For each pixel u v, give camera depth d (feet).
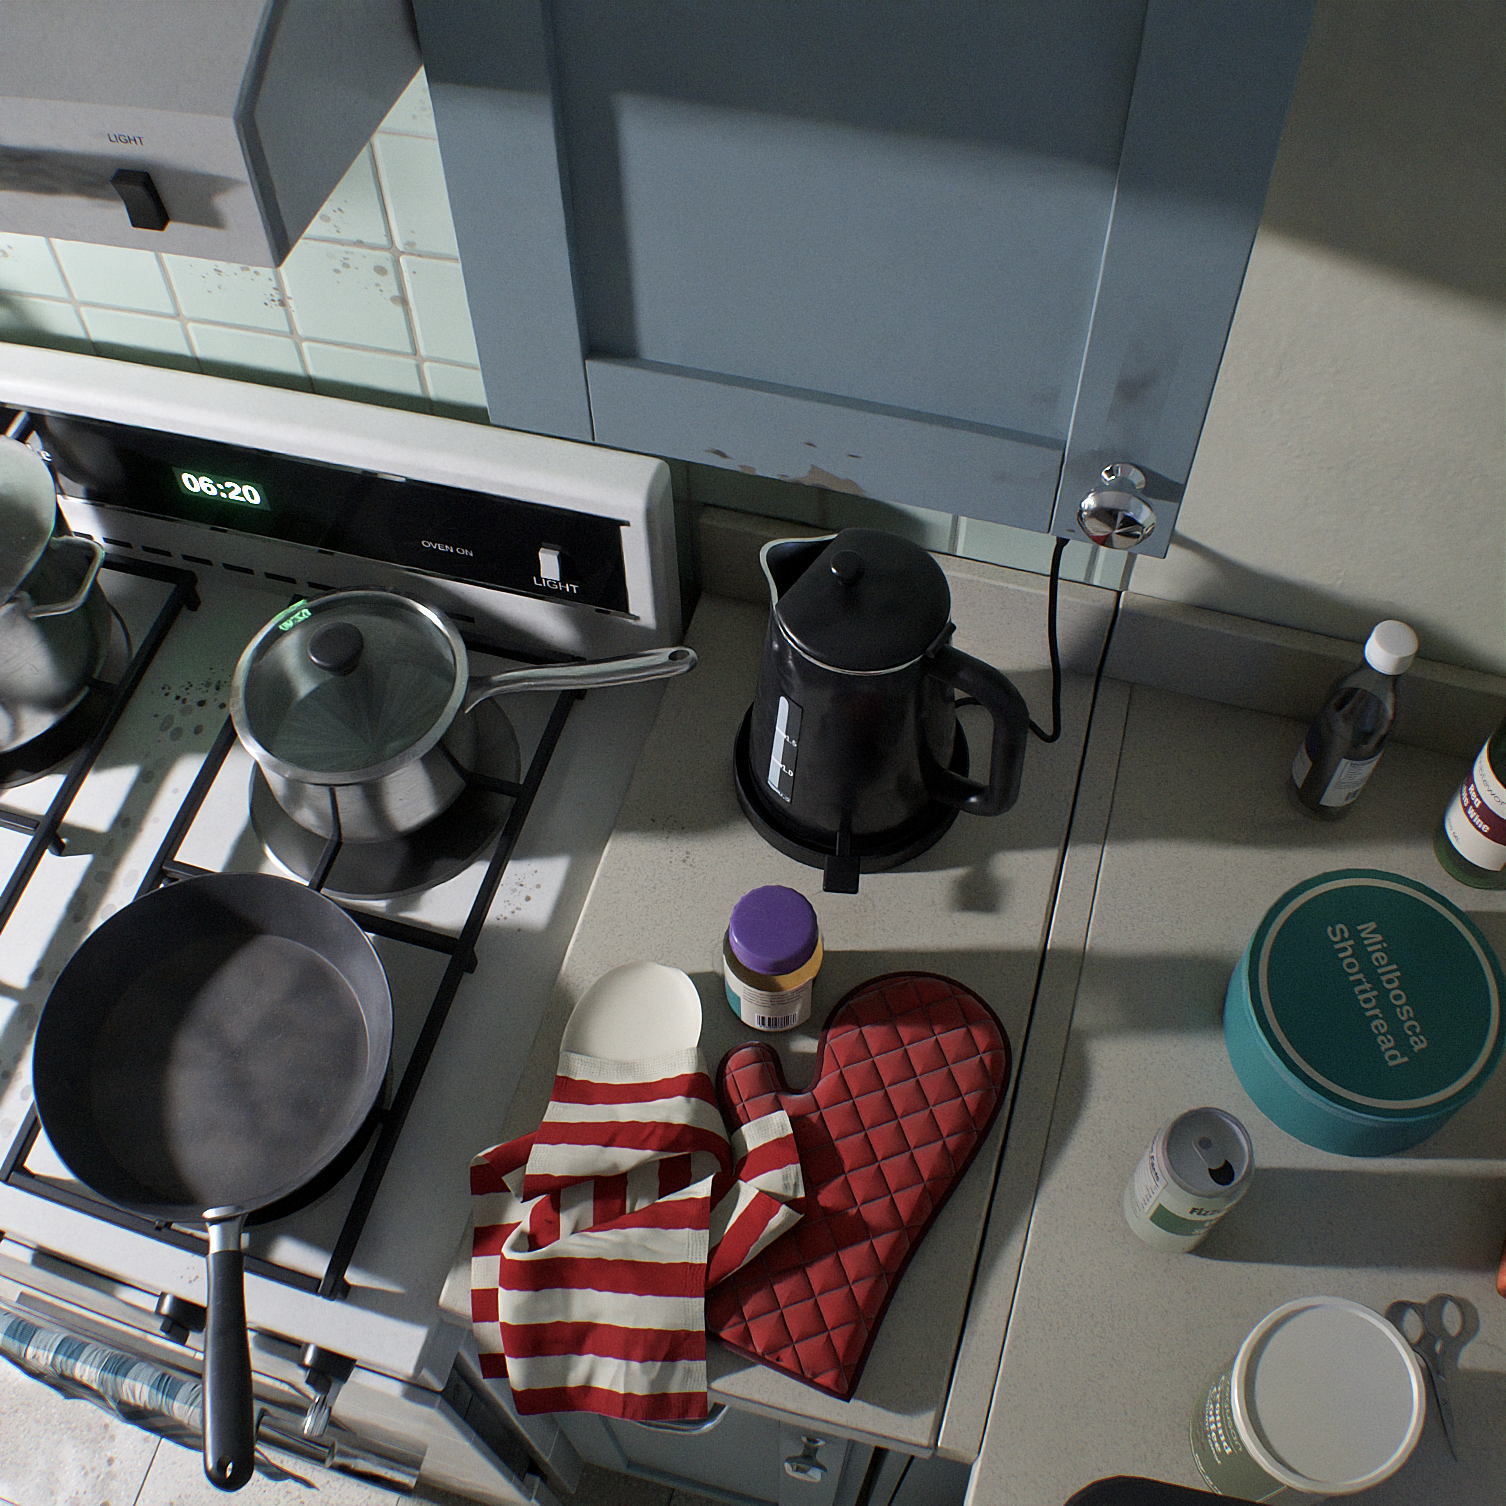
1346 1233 3.431
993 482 2.383
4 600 3.779
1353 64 2.728
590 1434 4.988
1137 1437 3.203
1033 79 1.840
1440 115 2.753
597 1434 4.944
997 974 3.804
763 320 2.281
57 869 4.095
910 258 2.116
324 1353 3.513
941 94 1.893
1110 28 1.754
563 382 2.461
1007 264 2.078
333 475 4.047
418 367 4.105
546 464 3.882
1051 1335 3.330
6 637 3.868
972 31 1.809
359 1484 5.884
